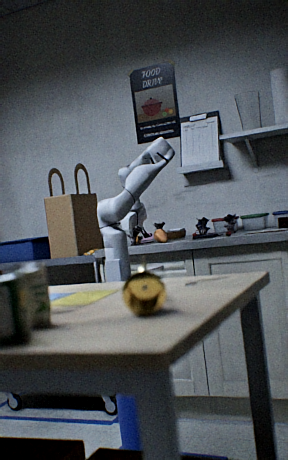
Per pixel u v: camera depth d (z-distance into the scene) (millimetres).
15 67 3520
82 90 3333
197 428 2598
